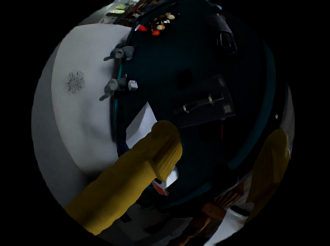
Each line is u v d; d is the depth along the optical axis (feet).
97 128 6.070
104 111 5.954
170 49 1.055
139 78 1.814
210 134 0.785
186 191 1.340
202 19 0.417
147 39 1.376
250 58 0.326
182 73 0.986
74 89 3.222
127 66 2.261
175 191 1.589
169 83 1.239
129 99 2.344
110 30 2.305
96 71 3.883
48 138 1.346
